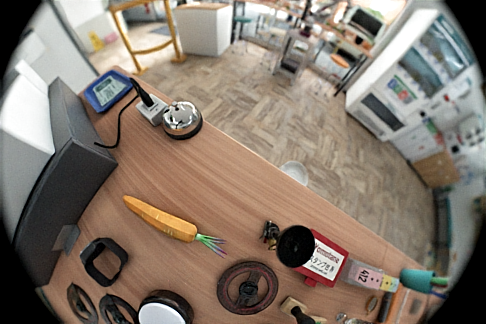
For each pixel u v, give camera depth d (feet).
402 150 5.237
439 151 3.117
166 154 0.710
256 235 0.598
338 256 0.525
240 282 0.485
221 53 6.417
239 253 0.550
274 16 5.620
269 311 0.418
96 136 0.608
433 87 2.014
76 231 0.391
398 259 0.542
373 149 5.065
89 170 0.446
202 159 0.730
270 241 0.535
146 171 0.650
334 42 9.797
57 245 0.266
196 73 5.394
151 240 0.507
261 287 0.481
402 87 2.954
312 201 0.708
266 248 0.574
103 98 0.798
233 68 5.867
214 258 0.524
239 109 4.725
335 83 6.891
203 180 0.682
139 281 0.396
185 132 0.710
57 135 0.308
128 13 9.060
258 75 5.855
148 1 2.467
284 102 5.249
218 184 0.685
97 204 0.508
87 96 0.752
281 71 5.638
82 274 0.294
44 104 0.307
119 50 6.223
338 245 0.555
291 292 0.473
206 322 0.358
